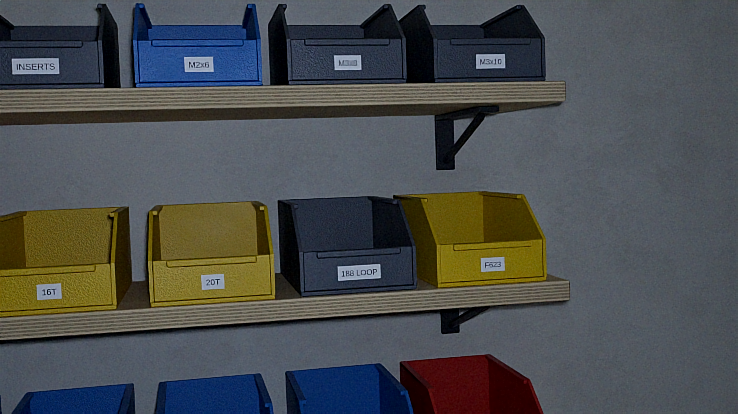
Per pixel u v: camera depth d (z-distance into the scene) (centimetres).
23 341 81.5
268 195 85.5
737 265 96.6
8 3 79.8
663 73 93.7
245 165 84.9
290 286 75.9
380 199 80.7
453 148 84.5
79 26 80.0
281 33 71.6
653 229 94.3
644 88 93.3
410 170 88.4
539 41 72.6
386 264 70.9
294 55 68.3
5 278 64.7
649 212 94.1
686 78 94.3
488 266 72.6
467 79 71.6
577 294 92.8
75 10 81.0
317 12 85.7
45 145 81.0
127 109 65.7
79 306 65.9
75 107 64.8
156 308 66.8
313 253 69.6
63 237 80.4
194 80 66.9
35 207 81.1
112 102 65.3
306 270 69.5
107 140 82.2
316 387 86.0
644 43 93.0
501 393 86.0
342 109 73.5
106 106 65.3
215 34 82.4
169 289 67.1
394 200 75.8
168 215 82.1
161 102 66.1
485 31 87.3
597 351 93.6
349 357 88.0
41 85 64.8
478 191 88.7
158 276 66.9
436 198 87.7
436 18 88.2
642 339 94.7
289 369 86.8
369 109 74.8
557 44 91.0
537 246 73.5
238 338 85.6
